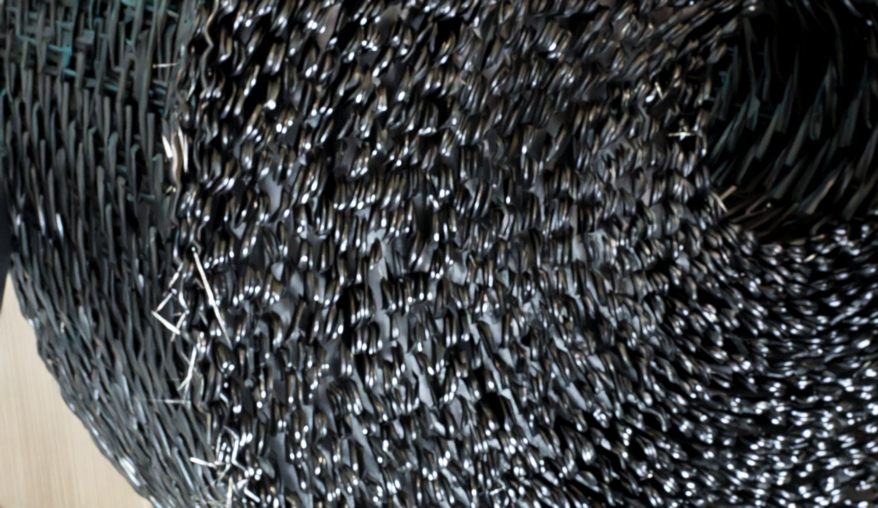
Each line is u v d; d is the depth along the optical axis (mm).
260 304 103
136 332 112
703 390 122
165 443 115
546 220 113
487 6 107
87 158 112
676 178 117
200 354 102
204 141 100
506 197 110
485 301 111
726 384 123
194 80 98
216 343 103
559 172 112
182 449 111
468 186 111
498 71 109
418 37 105
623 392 119
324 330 106
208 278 101
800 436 128
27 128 122
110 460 138
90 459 446
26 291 130
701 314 121
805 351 129
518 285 112
